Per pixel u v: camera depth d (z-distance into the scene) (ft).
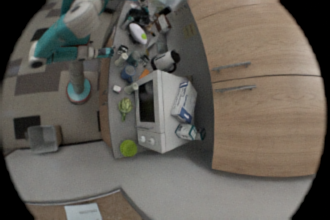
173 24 2.841
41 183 0.522
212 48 1.194
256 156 0.857
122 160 2.195
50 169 1.036
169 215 0.722
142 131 2.109
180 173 1.607
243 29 0.738
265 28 0.460
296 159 0.341
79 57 0.842
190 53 2.575
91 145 3.226
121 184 1.283
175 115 1.795
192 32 2.364
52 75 2.327
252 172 0.864
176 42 2.884
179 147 3.024
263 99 0.792
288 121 0.522
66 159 1.731
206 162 1.873
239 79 1.002
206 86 2.375
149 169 1.812
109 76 1.853
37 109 1.893
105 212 0.636
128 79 2.098
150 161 2.174
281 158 0.555
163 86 1.734
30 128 1.188
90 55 0.967
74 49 0.734
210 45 1.205
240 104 1.036
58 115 2.733
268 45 0.549
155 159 2.276
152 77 1.753
